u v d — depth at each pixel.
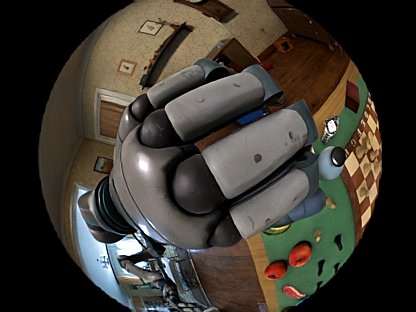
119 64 0.688
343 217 0.068
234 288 0.655
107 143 1.606
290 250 0.155
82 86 0.494
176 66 1.090
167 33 0.625
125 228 0.059
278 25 0.466
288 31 0.504
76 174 0.791
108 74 0.707
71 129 0.669
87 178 0.976
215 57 0.807
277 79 0.958
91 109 0.917
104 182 0.063
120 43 0.425
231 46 0.711
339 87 0.088
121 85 0.969
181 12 0.362
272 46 0.903
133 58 0.741
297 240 0.155
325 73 0.393
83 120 0.926
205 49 0.969
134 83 1.052
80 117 0.836
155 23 0.411
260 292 0.389
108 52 0.419
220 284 0.837
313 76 0.550
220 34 0.784
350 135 0.088
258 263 0.204
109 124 1.329
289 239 0.174
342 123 0.110
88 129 1.124
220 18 0.494
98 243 1.280
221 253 1.087
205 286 0.996
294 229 0.176
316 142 0.183
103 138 1.461
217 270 1.009
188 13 0.403
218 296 0.694
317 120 0.180
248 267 0.733
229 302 0.487
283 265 0.128
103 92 0.862
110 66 0.629
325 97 0.489
